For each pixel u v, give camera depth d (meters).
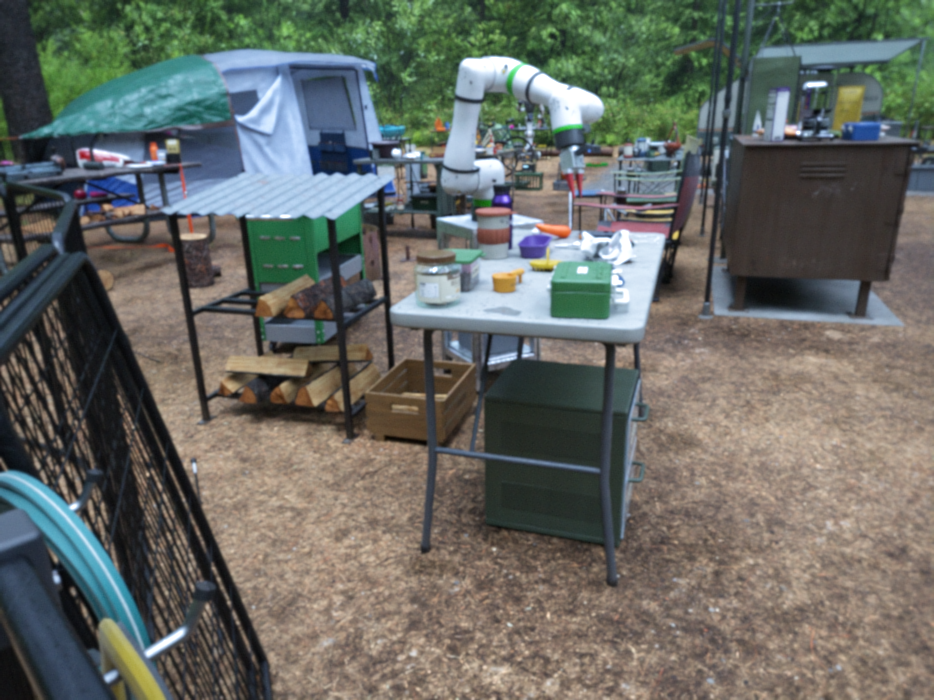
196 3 18.300
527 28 20.510
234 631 1.349
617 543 1.940
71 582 0.663
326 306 2.522
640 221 4.880
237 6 20.492
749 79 4.971
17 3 10.714
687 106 19.356
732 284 4.757
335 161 11.116
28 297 0.853
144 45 20.524
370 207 7.214
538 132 18.420
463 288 1.791
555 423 1.879
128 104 7.858
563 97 2.328
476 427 1.819
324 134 11.189
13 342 0.703
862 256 3.818
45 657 0.257
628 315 1.564
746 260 4.005
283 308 2.638
